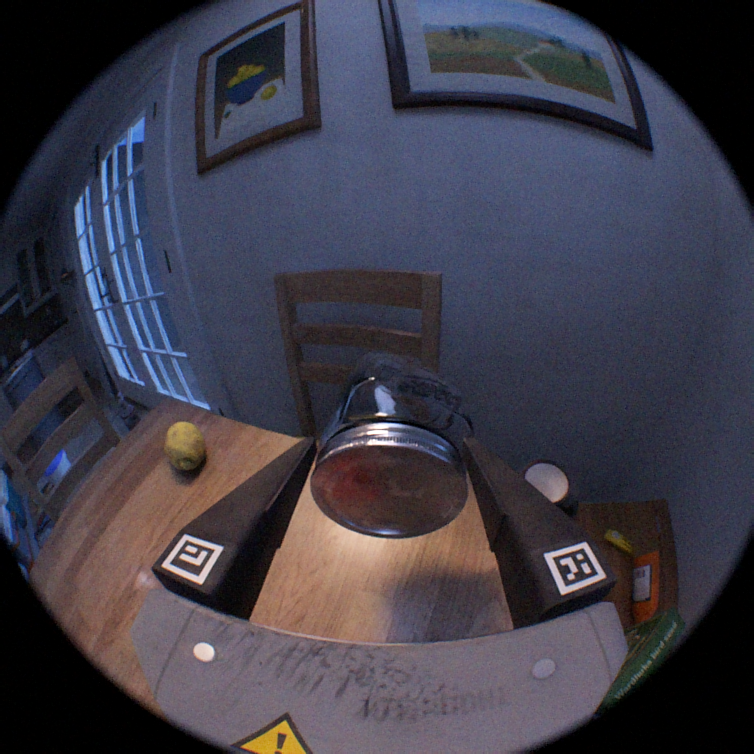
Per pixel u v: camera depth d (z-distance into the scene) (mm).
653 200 320
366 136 489
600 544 443
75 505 274
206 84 412
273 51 341
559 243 493
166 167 611
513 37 206
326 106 457
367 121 465
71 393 2137
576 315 563
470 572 253
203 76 385
